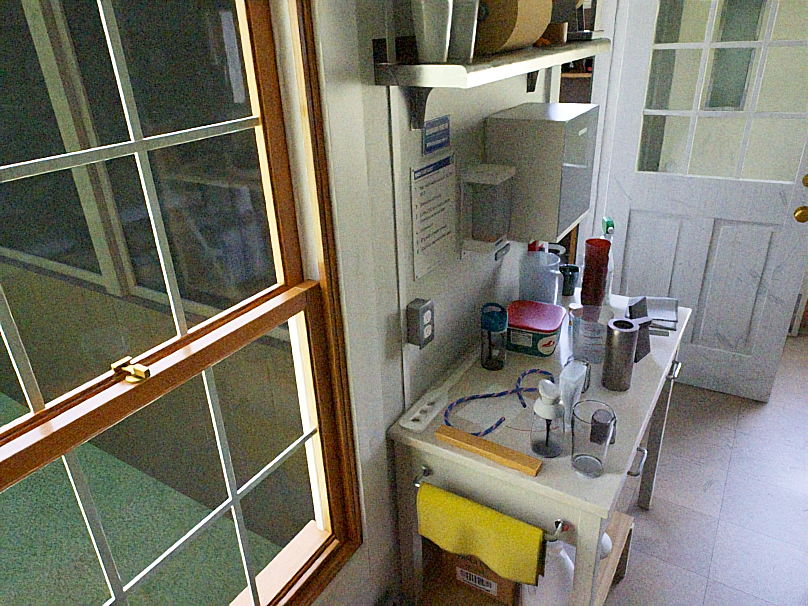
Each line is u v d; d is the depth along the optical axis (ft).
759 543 7.147
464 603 5.634
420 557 5.527
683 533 7.312
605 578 5.825
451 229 5.117
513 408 5.024
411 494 5.079
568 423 4.697
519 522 4.276
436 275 5.073
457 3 3.780
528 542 4.224
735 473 8.208
